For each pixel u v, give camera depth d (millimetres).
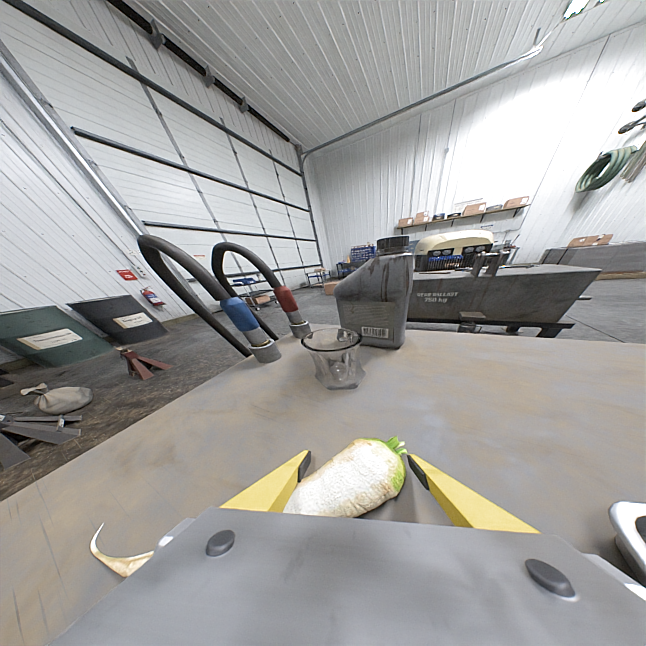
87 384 1474
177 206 2903
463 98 4042
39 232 1951
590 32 3042
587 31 3022
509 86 3750
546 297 1005
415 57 3131
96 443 903
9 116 1730
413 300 1314
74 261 2174
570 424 150
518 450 136
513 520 66
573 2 2599
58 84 1880
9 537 118
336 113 4127
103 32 2110
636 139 3377
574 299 967
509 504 108
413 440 151
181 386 1305
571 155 4019
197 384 1308
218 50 2729
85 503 132
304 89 3479
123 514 124
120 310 2127
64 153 2010
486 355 258
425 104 4146
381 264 216
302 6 2365
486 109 4024
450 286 1154
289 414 192
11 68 1681
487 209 4887
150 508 125
